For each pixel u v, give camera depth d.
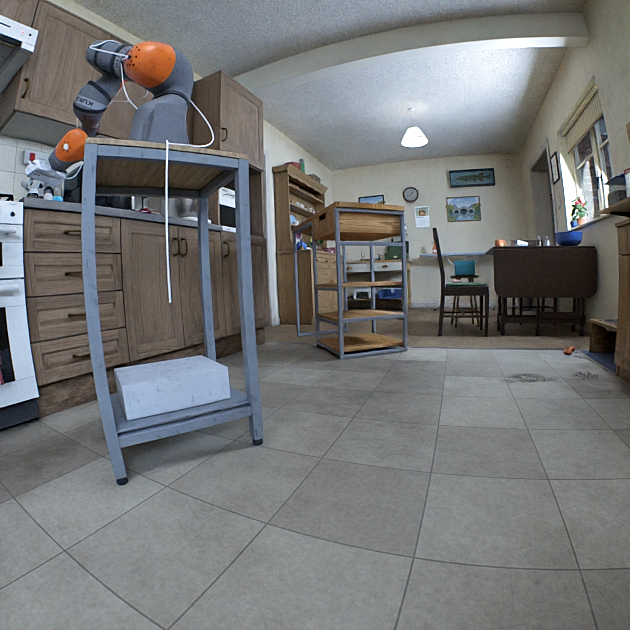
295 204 4.390
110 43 0.879
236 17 1.871
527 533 0.497
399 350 2.210
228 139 2.184
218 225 2.112
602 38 1.321
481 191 4.804
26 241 1.018
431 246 5.262
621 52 1.181
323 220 2.172
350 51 2.224
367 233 2.109
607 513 0.478
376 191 5.516
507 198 4.646
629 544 0.381
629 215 1.492
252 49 2.289
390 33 2.071
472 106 3.216
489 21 1.751
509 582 0.396
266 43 2.225
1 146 1.207
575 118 2.217
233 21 1.912
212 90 2.077
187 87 0.900
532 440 0.851
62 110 1.264
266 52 2.350
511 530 0.517
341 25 2.032
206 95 2.103
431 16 1.855
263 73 2.557
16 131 1.212
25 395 0.994
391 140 4.385
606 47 1.316
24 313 1.004
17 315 0.977
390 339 2.341
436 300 5.336
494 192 4.719
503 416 1.050
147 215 1.572
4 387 0.918
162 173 0.929
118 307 1.453
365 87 2.985
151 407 0.840
